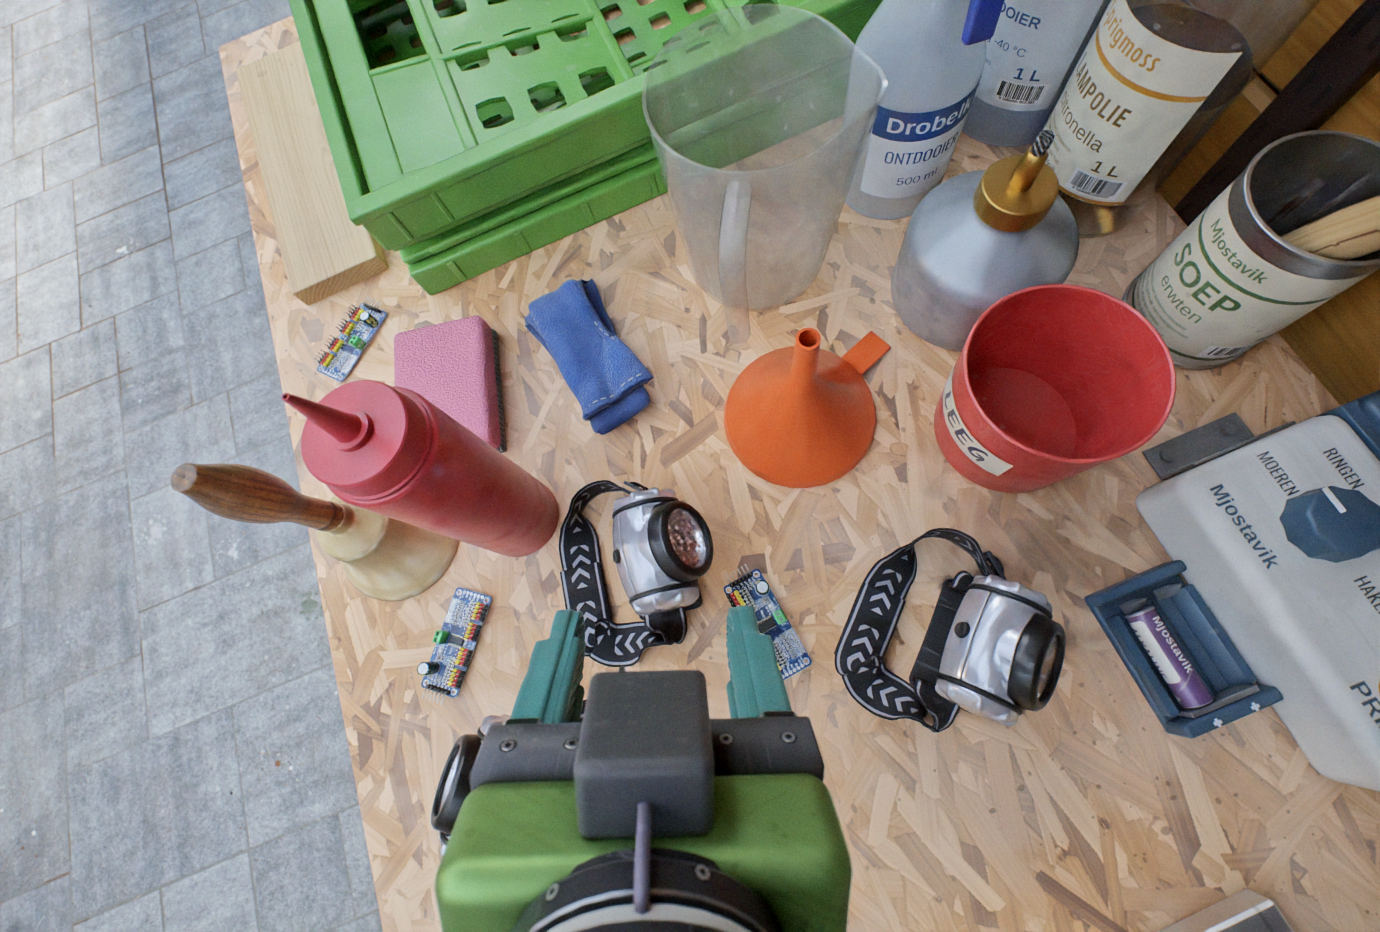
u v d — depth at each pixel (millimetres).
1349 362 356
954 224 340
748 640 233
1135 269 399
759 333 419
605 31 438
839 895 137
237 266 1761
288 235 476
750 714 197
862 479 380
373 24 552
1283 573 291
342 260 461
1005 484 346
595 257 455
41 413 1689
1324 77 304
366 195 378
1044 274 333
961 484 371
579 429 414
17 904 1301
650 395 415
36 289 1833
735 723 179
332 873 1241
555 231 453
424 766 361
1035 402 378
